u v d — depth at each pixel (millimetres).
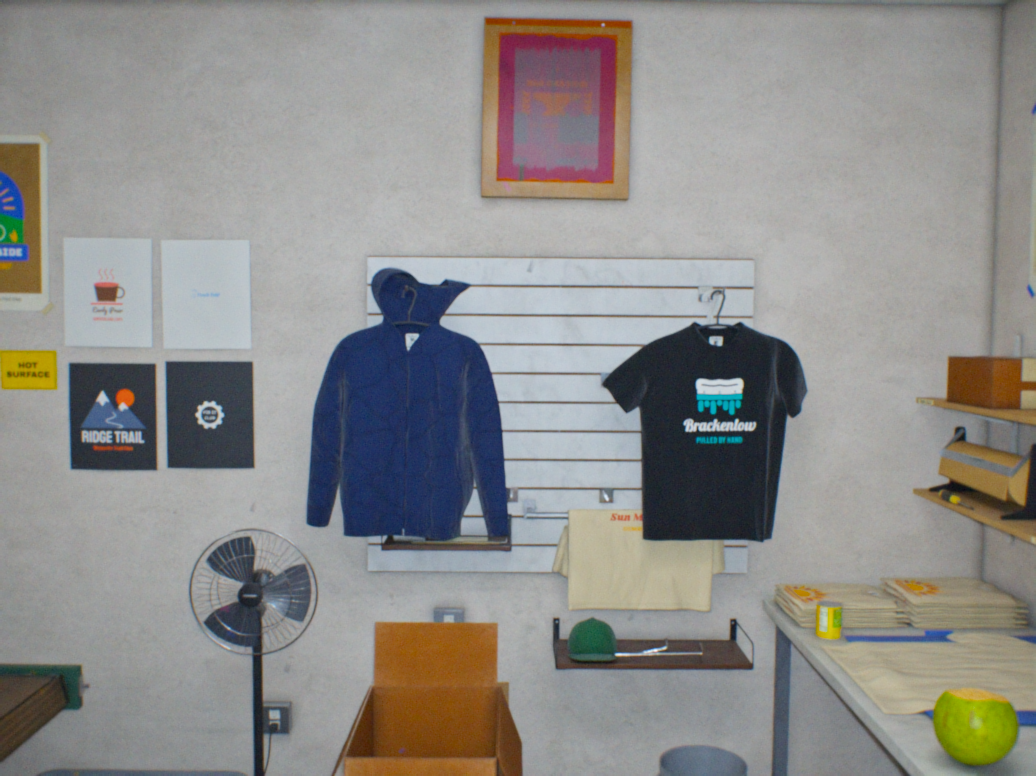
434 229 3396
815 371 3434
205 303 3404
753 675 3502
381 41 3354
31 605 3472
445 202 3390
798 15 3356
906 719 2373
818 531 3470
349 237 3396
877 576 3481
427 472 3176
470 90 3367
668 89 3370
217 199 3385
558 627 3484
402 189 3387
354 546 3464
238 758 3511
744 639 3493
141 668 3488
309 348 3419
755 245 3405
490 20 3317
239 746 3508
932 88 3374
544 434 3424
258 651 3182
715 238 3403
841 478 3458
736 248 3405
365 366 3156
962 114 3380
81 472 3443
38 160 3372
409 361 3161
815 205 3398
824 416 3444
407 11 3349
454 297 3170
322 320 3414
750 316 3413
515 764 2461
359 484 3152
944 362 3434
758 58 3365
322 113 3369
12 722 2598
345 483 3164
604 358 3408
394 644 2719
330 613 3479
